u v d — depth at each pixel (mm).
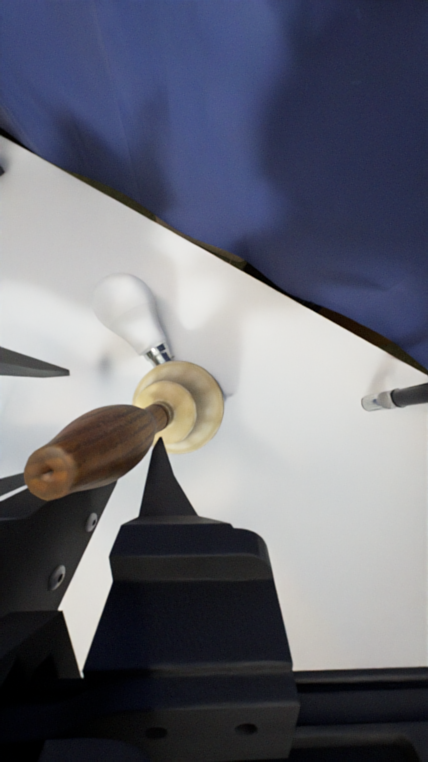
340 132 156
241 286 297
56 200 304
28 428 232
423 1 106
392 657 213
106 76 204
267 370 272
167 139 216
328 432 260
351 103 143
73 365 252
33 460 56
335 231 208
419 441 268
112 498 224
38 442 230
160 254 298
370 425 267
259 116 176
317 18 128
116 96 213
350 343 291
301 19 131
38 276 274
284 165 193
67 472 55
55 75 225
